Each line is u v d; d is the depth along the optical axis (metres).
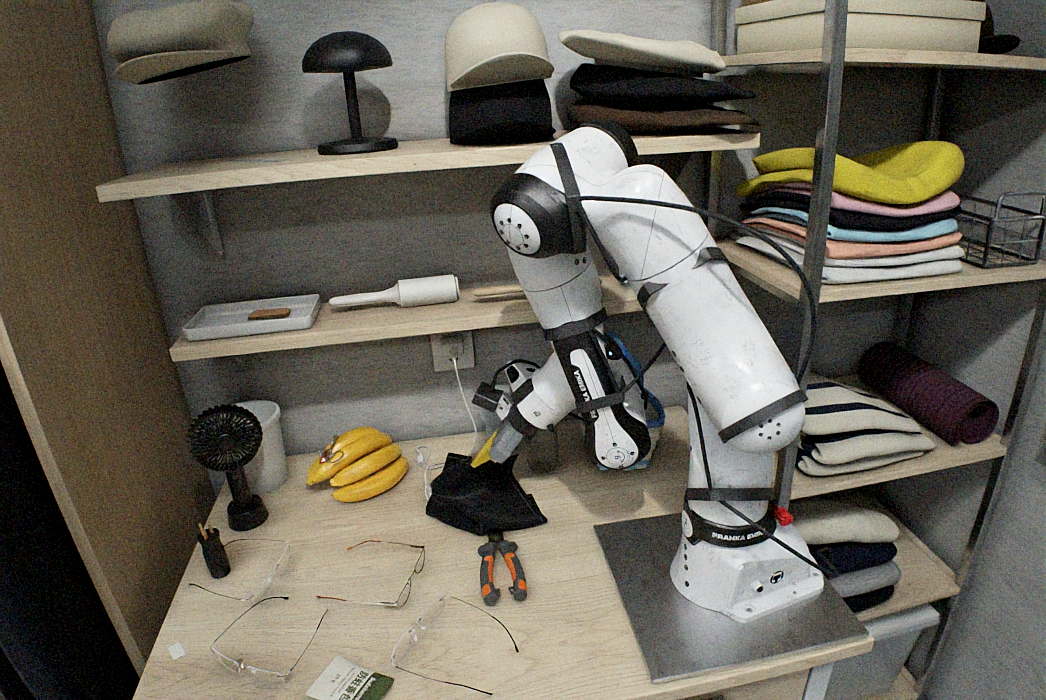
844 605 0.836
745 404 0.668
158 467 1.063
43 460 0.756
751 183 1.138
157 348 1.116
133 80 0.817
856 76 1.198
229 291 1.159
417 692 0.763
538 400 0.972
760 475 0.786
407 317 1.093
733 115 0.930
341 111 1.075
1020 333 1.129
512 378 1.029
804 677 0.840
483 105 0.928
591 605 0.886
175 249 1.113
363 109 1.079
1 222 0.692
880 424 1.074
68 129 0.859
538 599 0.902
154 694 0.757
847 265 0.951
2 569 0.735
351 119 0.956
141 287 1.074
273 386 1.244
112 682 0.877
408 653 0.821
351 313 1.128
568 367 0.859
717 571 0.834
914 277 0.972
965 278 0.964
